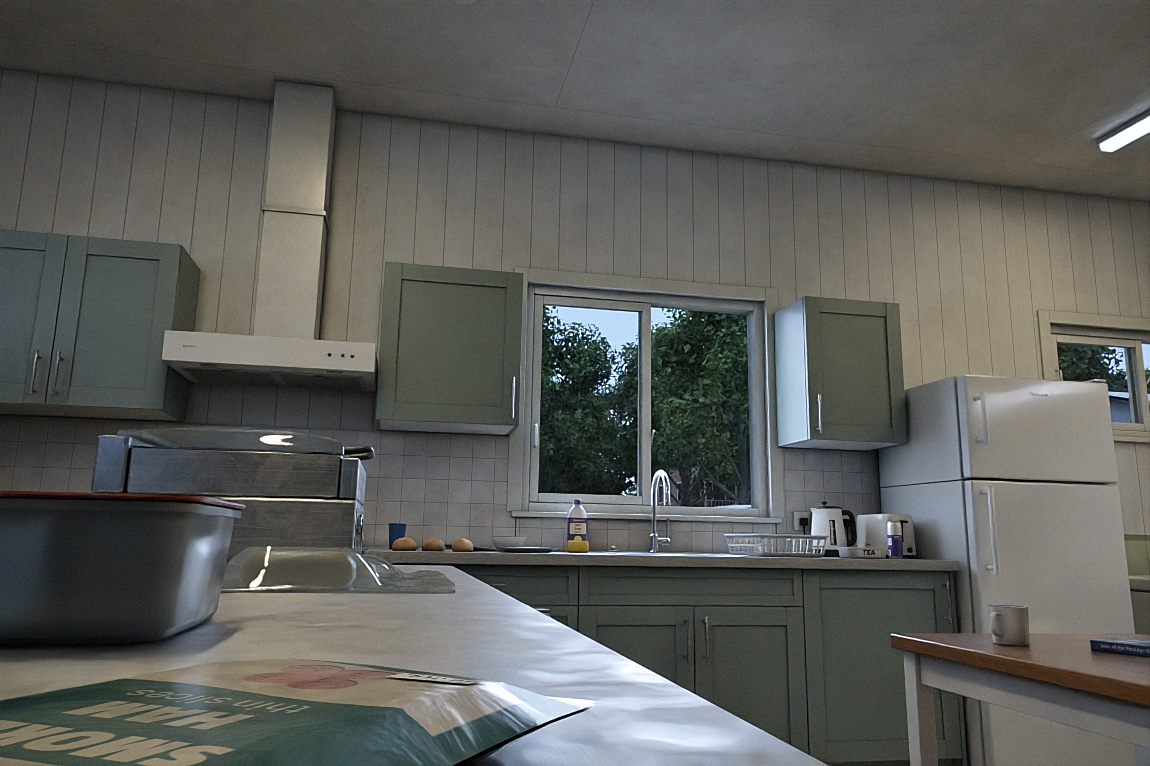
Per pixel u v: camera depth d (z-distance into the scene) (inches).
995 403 136.60
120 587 37.65
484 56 133.70
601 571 122.83
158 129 144.17
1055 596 132.38
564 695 13.27
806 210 167.41
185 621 23.51
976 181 176.23
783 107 147.62
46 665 15.52
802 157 166.50
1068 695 64.44
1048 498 135.36
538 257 154.02
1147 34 125.66
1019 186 178.37
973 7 119.78
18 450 130.50
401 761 7.11
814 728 125.05
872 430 146.97
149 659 16.39
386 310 133.30
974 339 169.87
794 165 168.74
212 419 137.35
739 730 11.05
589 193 158.45
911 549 140.30
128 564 64.83
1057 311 175.18
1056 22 122.99
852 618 129.76
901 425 148.29
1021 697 69.13
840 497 157.23
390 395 130.98
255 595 33.88
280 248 136.77
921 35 126.40
